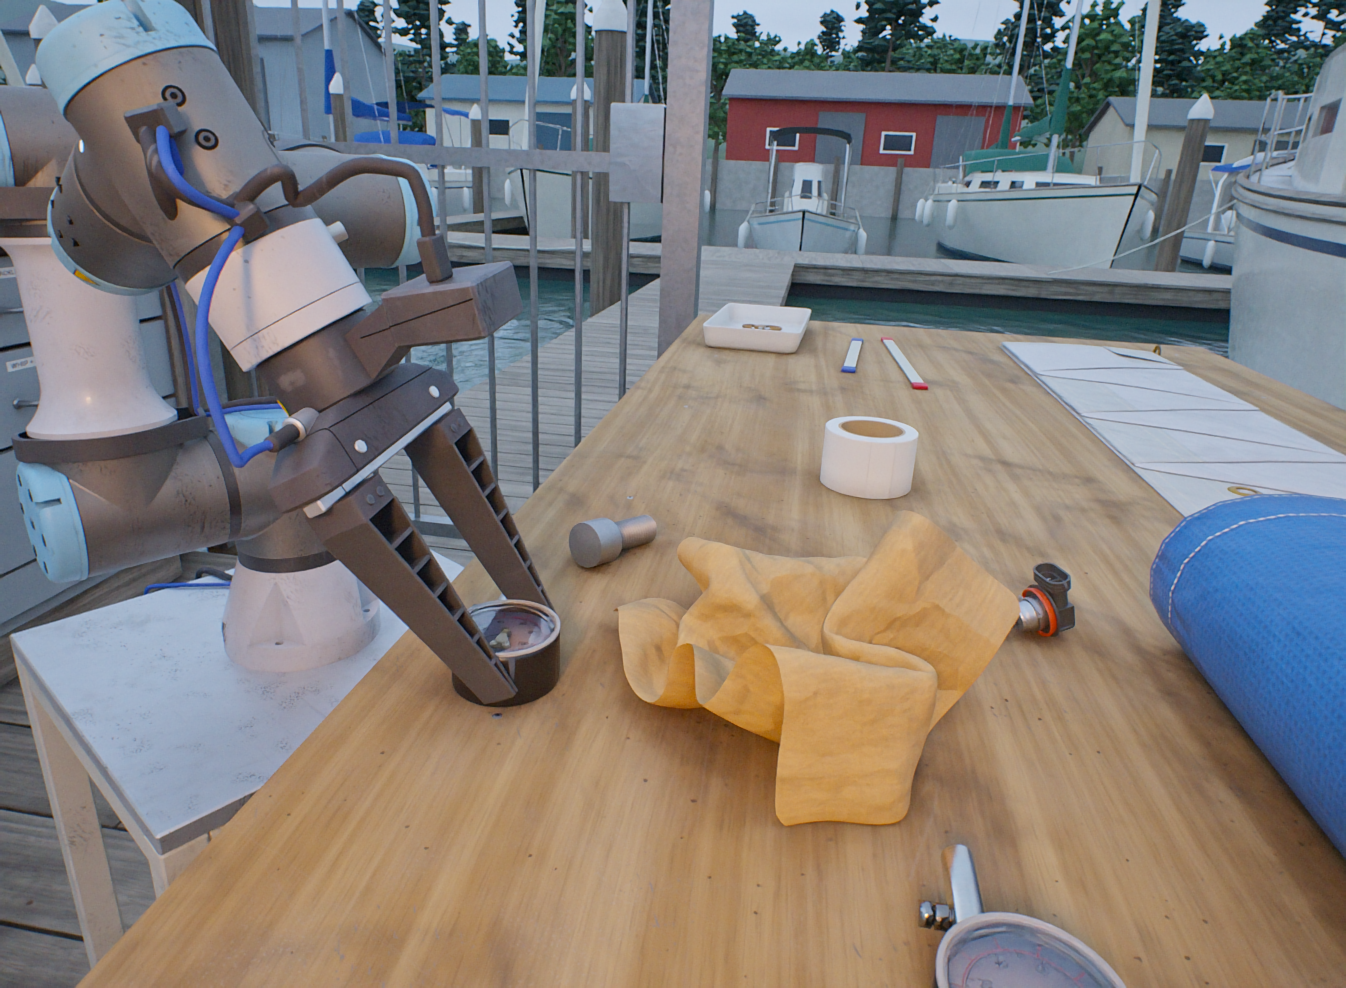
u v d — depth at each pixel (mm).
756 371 1153
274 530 669
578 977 274
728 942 289
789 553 593
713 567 438
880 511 677
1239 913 310
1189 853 337
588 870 316
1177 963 289
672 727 400
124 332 574
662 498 684
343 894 301
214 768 578
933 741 399
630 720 404
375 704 408
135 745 597
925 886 316
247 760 587
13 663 1721
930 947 290
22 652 702
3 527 1605
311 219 357
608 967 278
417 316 338
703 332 1426
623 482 716
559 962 279
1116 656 479
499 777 362
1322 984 283
